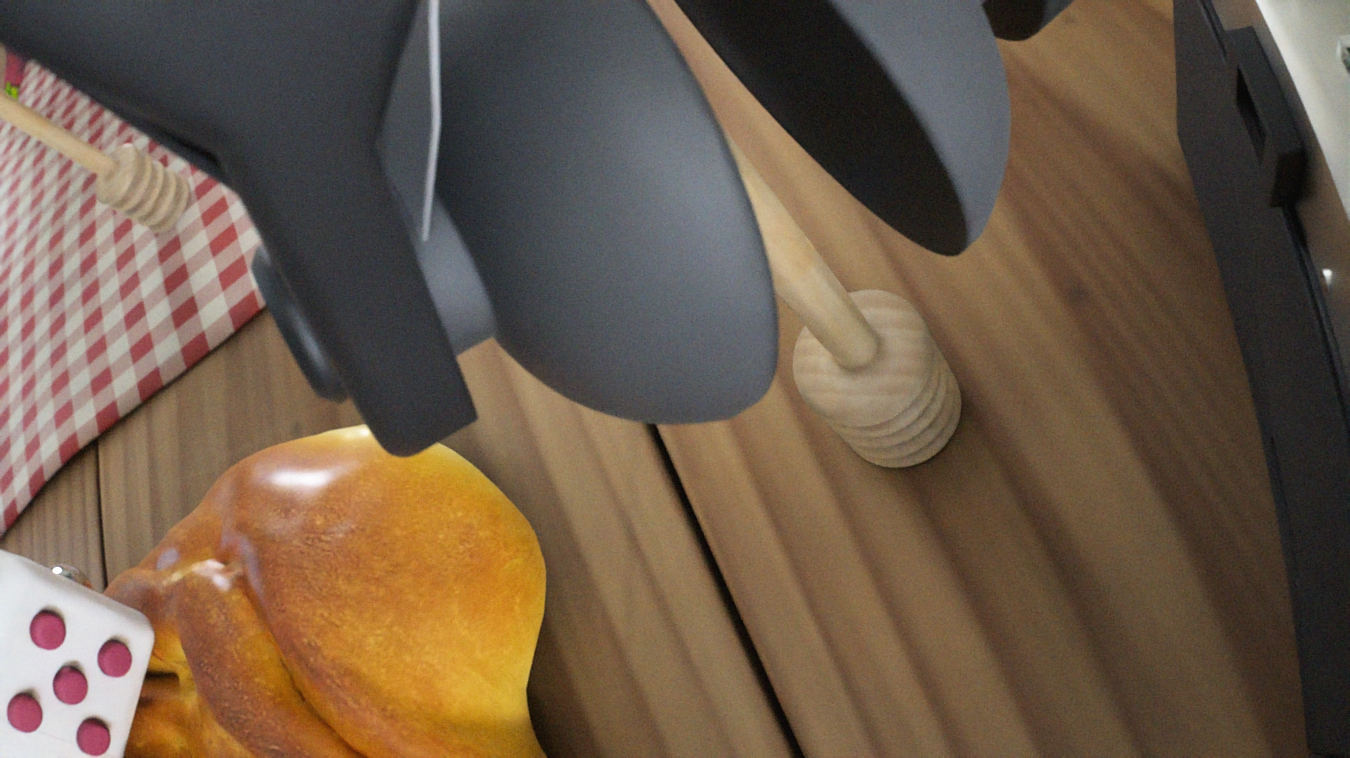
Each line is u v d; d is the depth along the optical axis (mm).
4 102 212
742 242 52
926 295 161
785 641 148
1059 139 161
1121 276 147
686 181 50
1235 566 123
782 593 152
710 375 58
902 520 148
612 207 51
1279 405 107
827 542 152
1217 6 98
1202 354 136
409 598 142
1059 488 139
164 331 252
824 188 178
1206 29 102
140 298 266
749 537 158
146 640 138
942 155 55
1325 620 93
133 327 262
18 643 116
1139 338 142
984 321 154
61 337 284
